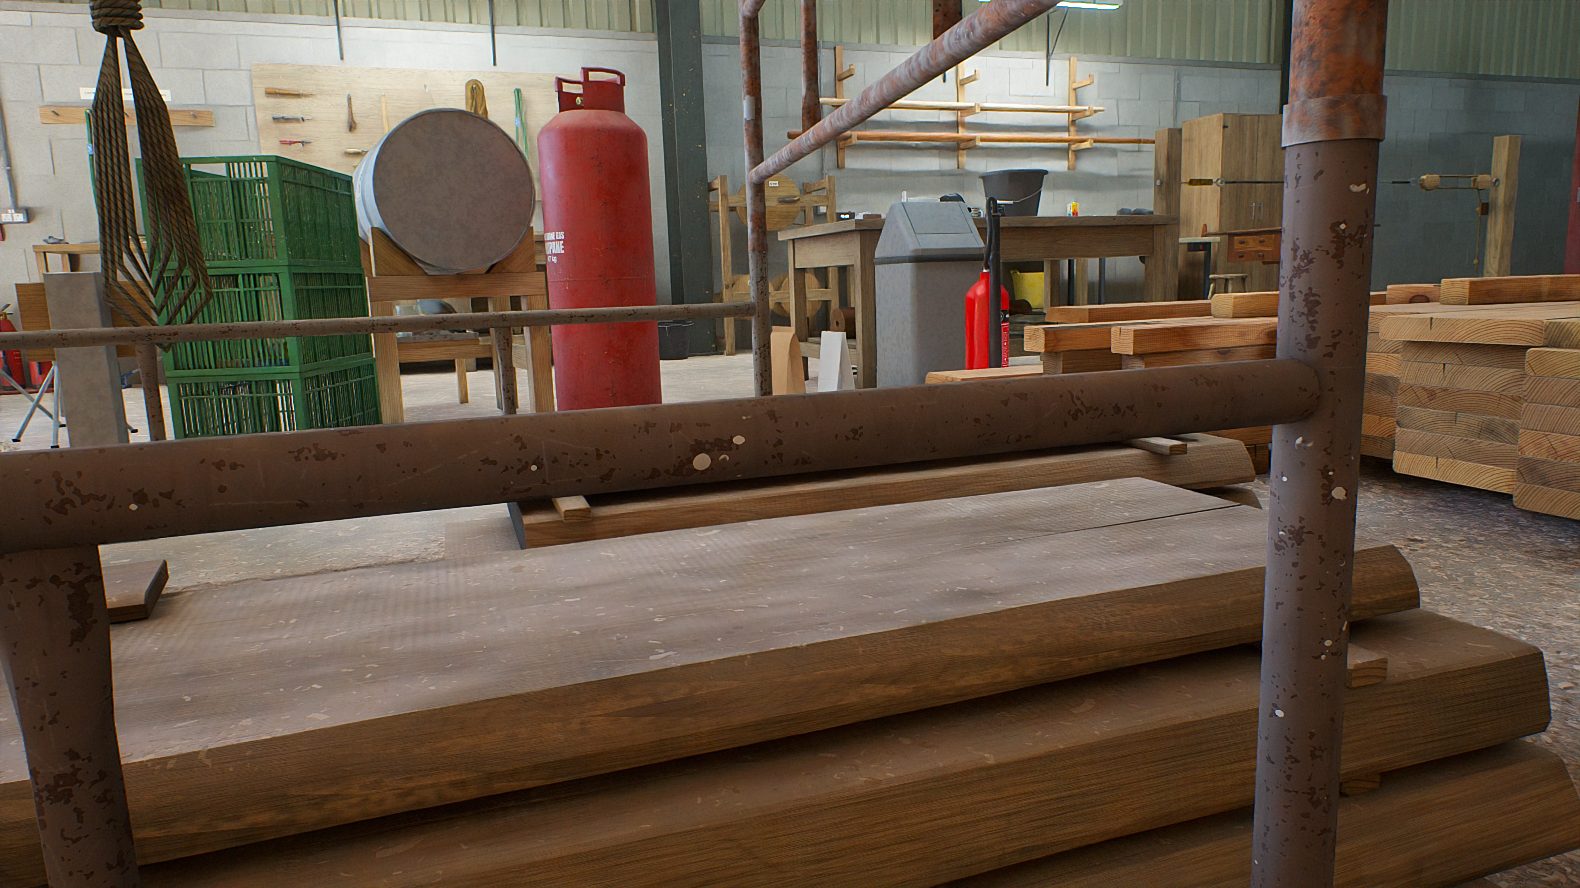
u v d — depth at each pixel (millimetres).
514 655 690
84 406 2265
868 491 1555
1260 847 552
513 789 604
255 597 843
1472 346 2018
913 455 427
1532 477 1830
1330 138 473
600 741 621
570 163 3283
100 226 1815
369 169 3654
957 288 4049
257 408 3026
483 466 361
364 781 576
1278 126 8858
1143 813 690
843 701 678
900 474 1619
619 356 3402
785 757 676
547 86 7199
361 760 580
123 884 350
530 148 7222
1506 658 807
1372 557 869
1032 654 732
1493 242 6306
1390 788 781
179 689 650
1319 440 498
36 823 524
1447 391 2076
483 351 4555
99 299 2251
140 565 882
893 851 628
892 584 820
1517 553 1847
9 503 314
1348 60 466
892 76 1119
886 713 689
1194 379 470
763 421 397
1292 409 490
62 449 331
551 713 620
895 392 424
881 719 729
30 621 329
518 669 665
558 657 684
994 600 771
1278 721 532
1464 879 767
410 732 595
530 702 623
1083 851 710
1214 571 825
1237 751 720
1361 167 475
